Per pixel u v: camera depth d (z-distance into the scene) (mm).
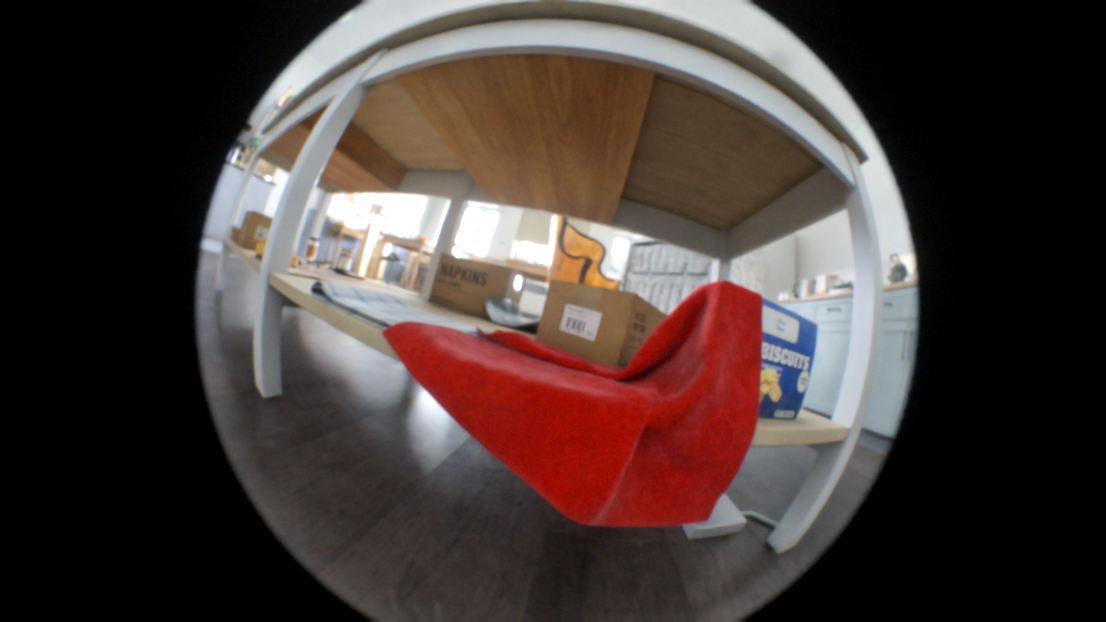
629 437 174
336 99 250
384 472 290
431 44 248
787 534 165
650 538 281
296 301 230
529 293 5474
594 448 180
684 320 266
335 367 550
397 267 5216
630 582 184
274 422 209
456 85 325
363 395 493
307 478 171
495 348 303
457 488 331
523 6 202
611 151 472
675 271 1347
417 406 568
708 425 185
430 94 347
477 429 191
